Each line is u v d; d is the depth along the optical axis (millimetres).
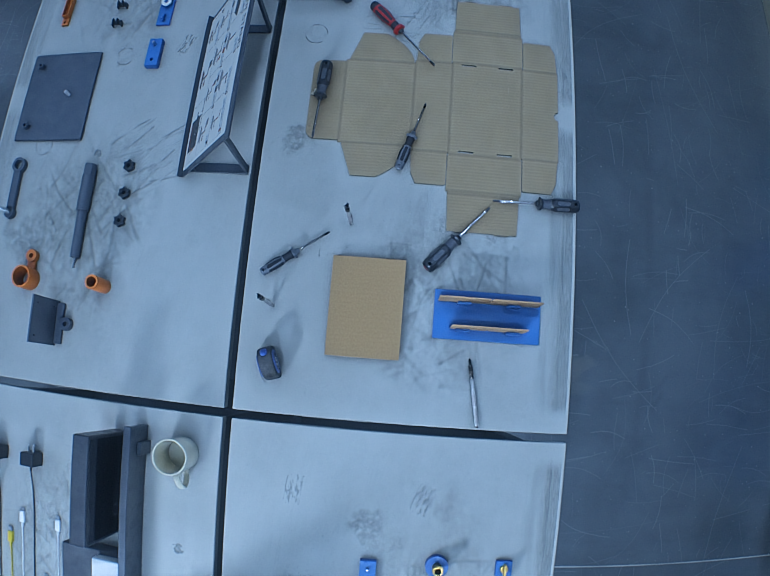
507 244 1374
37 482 1295
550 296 1355
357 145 1410
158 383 1332
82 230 1369
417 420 1316
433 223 1383
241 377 1333
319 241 1379
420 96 1429
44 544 1271
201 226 1387
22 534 1269
